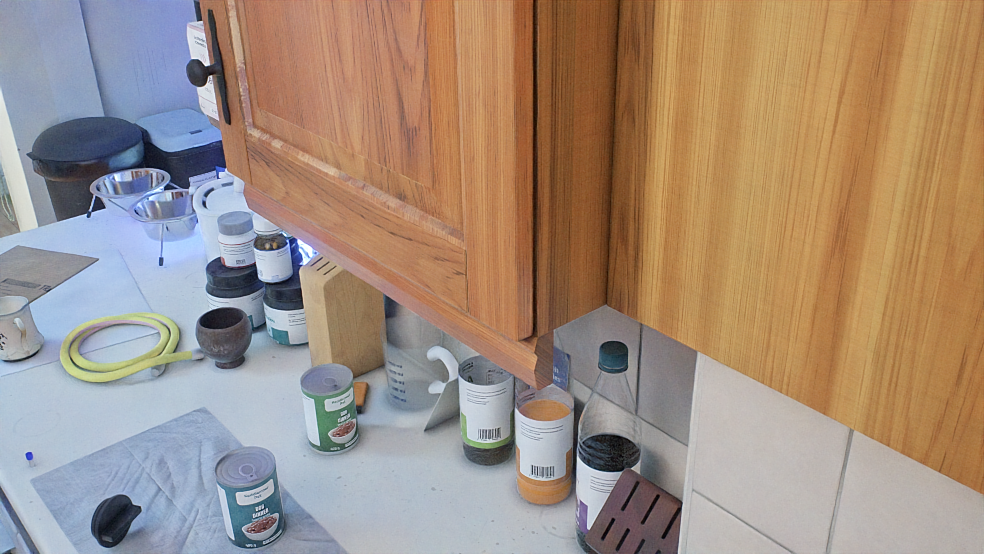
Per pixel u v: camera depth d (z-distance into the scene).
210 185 1.919
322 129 0.885
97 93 3.513
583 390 1.244
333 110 0.857
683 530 0.853
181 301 1.782
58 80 3.407
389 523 1.238
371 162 0.837
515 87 0.651
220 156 3.502
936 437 0.597
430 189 0.777
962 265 0.547
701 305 0.717
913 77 0.534
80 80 3.457
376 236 0.867
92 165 3.200
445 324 0.859
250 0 0.913
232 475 1.166
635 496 0.999
